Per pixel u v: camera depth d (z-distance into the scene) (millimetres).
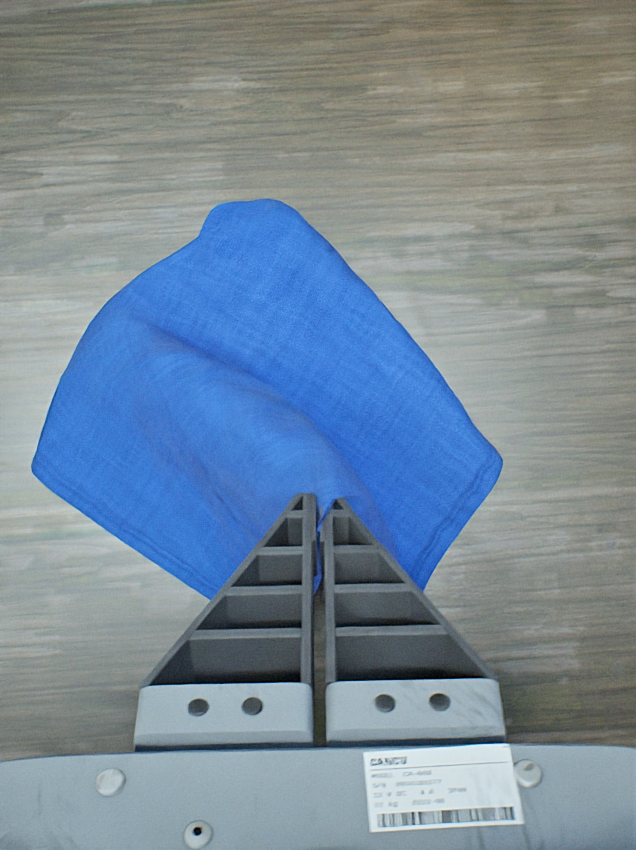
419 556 421
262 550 289
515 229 427
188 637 265
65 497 418
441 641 267
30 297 421
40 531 420
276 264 409
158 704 249
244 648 268
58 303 421
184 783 230
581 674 425
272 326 415
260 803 227
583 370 427
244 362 414
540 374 426
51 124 422
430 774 230
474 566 424
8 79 422
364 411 420
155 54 424
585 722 424
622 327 427
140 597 420
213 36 425
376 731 245
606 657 425
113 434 404
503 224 427
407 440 418
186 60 424
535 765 230
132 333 387
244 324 414
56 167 422
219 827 223
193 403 359
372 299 412
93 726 419
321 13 426
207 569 414
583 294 427
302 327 415
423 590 416
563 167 428
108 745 419
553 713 424
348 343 414
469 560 424
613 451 427
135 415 390
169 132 424
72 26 423
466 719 245
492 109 427
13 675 418
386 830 221
